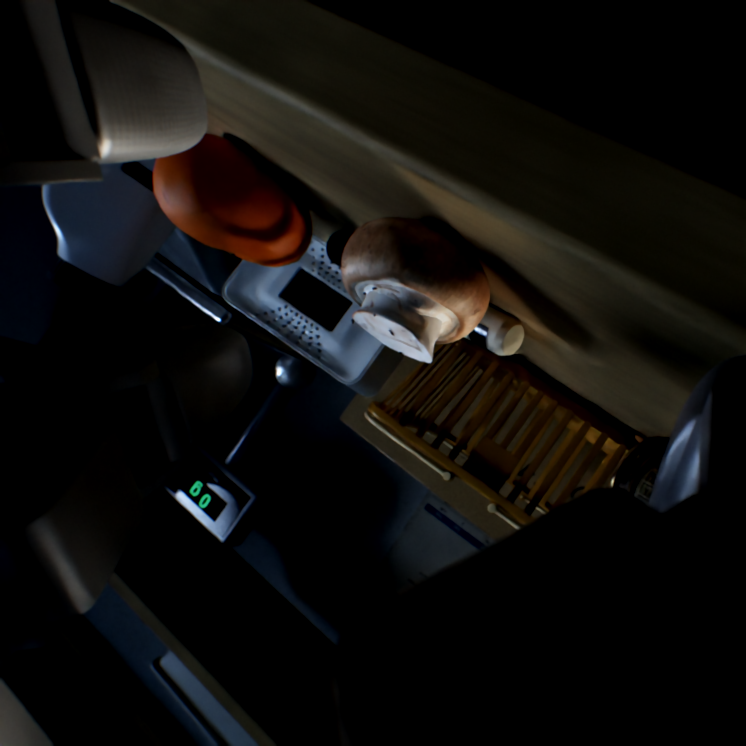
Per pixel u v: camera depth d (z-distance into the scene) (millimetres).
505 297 175
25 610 64
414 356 161
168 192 204
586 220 104
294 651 695
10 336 1087
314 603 833
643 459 206
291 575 851
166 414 93
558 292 132
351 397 891
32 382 77
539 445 439
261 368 941
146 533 729
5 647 64
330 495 864
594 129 108
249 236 218
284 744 547
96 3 68
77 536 65
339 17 129
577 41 154
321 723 606
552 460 382
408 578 807
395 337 150
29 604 63
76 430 72
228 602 703
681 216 100
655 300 100
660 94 145
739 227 97
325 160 157
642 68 148
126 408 90
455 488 450
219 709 597
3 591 61
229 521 711
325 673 693
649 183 103
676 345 114
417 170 117
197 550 768
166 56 78
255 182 211
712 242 98
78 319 1012
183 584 679
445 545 805
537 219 107
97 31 66
